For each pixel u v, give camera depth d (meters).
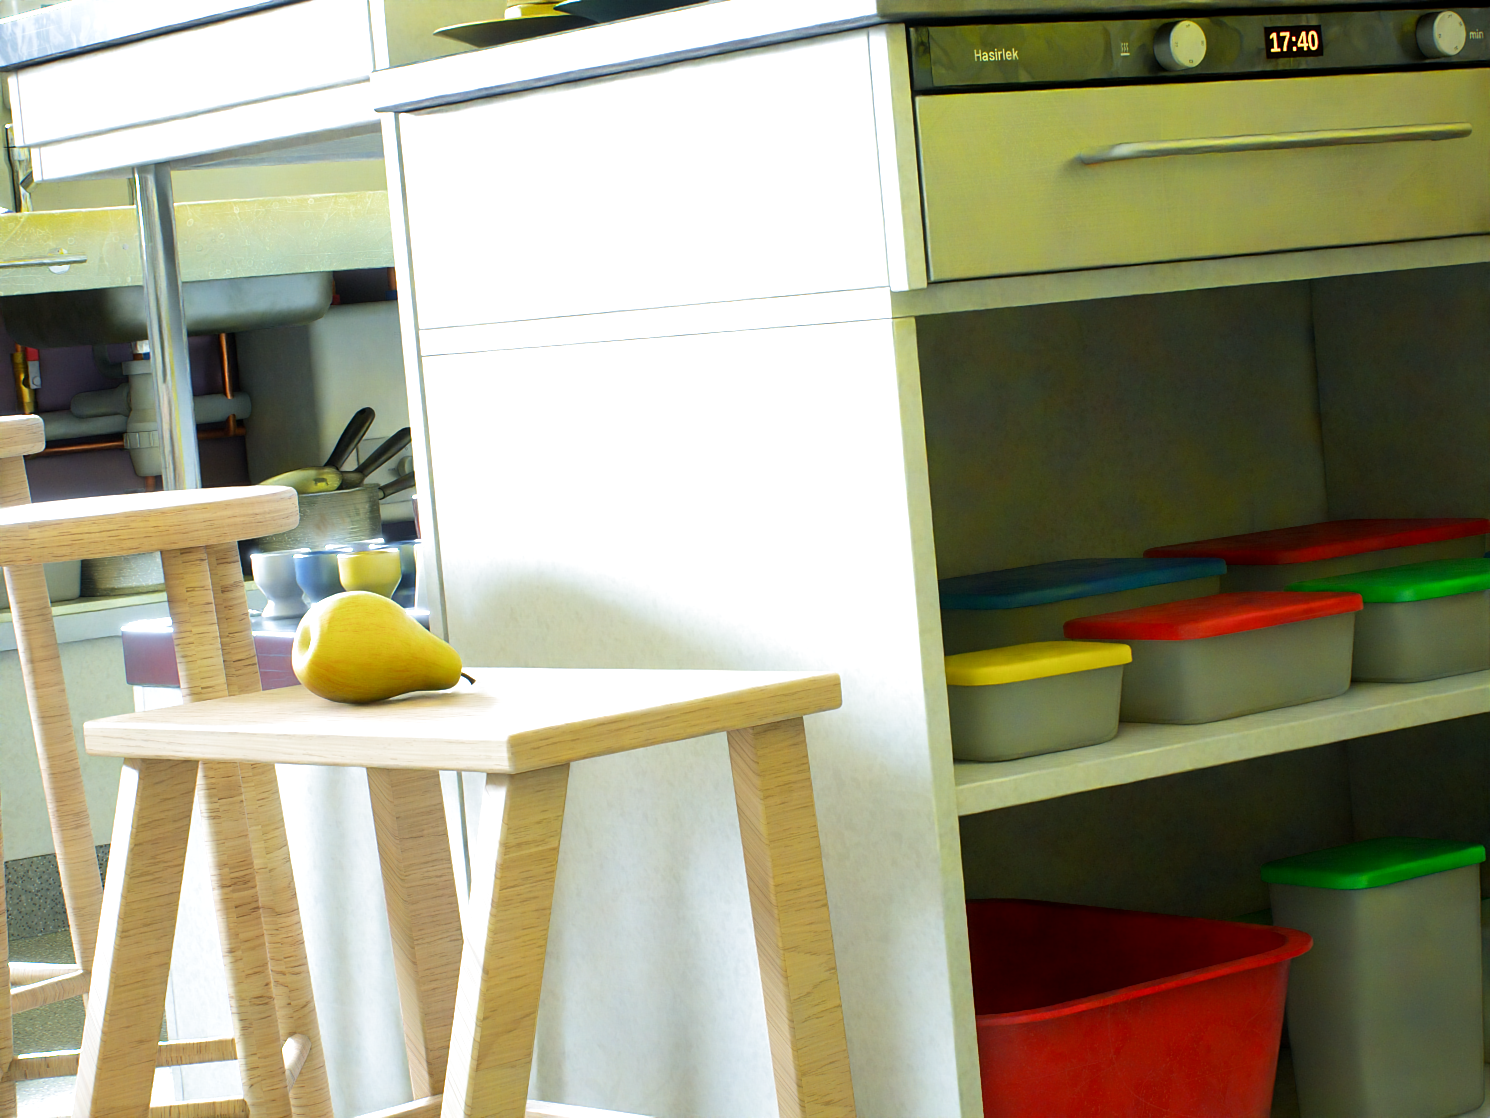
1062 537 2.952
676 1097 2.442
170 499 2.493
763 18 2.203
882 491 2.195
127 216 4.687
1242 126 2.309
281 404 5.365
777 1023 2.147
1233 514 3.063
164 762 2.249
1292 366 3.103
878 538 2.203
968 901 2.701
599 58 2.344
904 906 2.222
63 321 4.912
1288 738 2.364
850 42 2.173
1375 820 3.116
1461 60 2.424
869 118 2.166
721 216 2.294
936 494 2.876
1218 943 2.511
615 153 2.378
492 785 2.003
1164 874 3.017
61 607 4.735
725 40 2.235
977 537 2.900
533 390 2.486
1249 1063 2.402
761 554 2.299
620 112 2.369
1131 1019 2.329
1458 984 2.702
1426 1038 2.803
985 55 2.185
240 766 2.602
